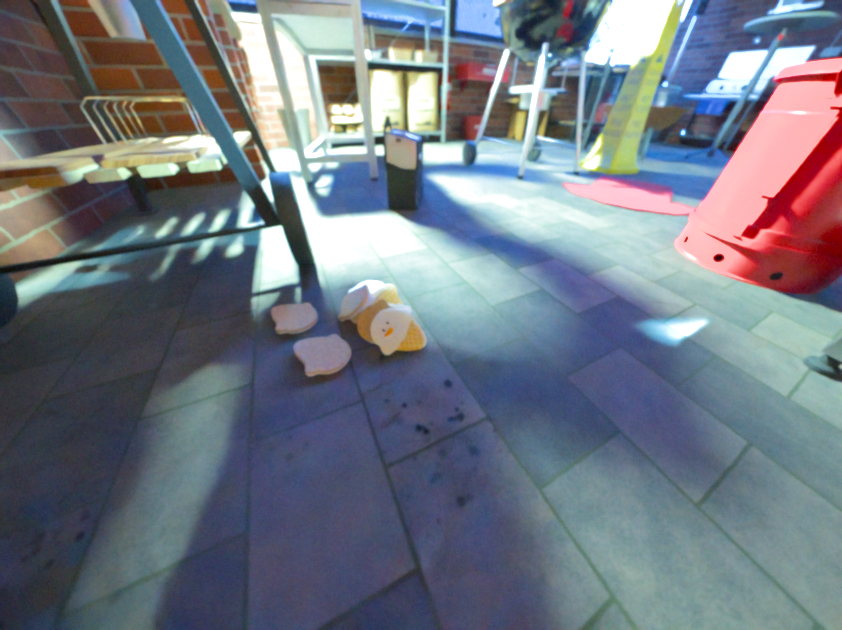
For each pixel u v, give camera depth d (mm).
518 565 227
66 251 714
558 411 350
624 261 700
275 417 336
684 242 821
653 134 4167
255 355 418
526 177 1511
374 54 2174
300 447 307
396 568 224
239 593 208
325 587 213
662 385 382
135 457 289
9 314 468
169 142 624
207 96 406
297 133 1136
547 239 800
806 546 232
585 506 263
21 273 593
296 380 383
